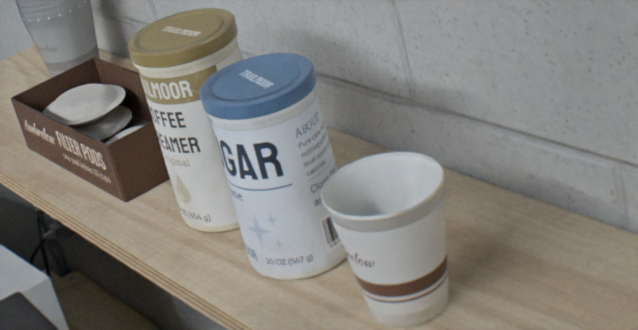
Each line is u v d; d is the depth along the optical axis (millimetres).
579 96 804
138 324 1736
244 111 828
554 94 825
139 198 1070
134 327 1731
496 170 915
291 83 839
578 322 735
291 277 873
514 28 833
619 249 792
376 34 978
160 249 975
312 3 1039
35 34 1340
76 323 1785
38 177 1172
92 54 1357
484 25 859
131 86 1215
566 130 829
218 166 948
